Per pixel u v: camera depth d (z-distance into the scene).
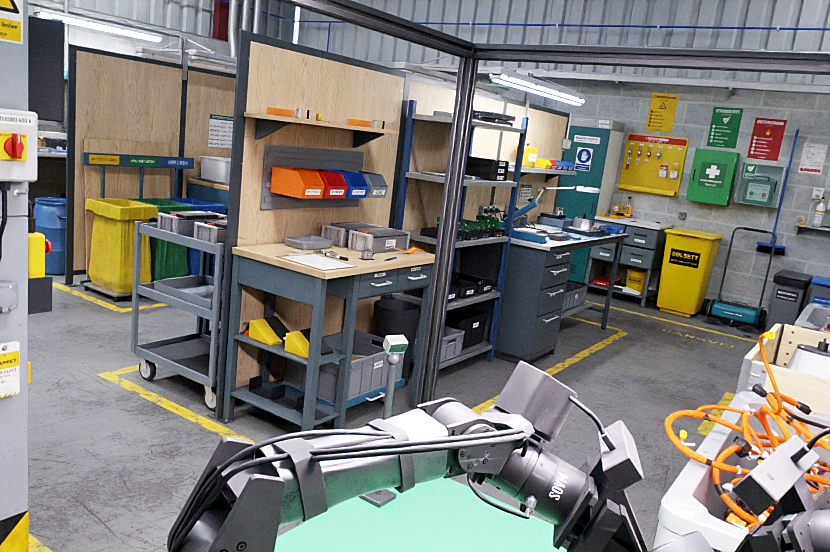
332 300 4.076
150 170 6.024
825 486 1.855
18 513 1.958
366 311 4.385
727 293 7.581
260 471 0.591
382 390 3.786
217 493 0.558
